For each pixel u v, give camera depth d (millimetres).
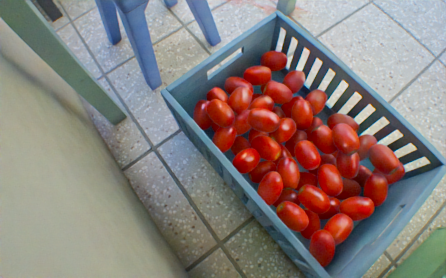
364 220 568
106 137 683
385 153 495
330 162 585
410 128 469
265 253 576
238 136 620
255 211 571
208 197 622
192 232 596
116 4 515
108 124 696
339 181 512
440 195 606
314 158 525
